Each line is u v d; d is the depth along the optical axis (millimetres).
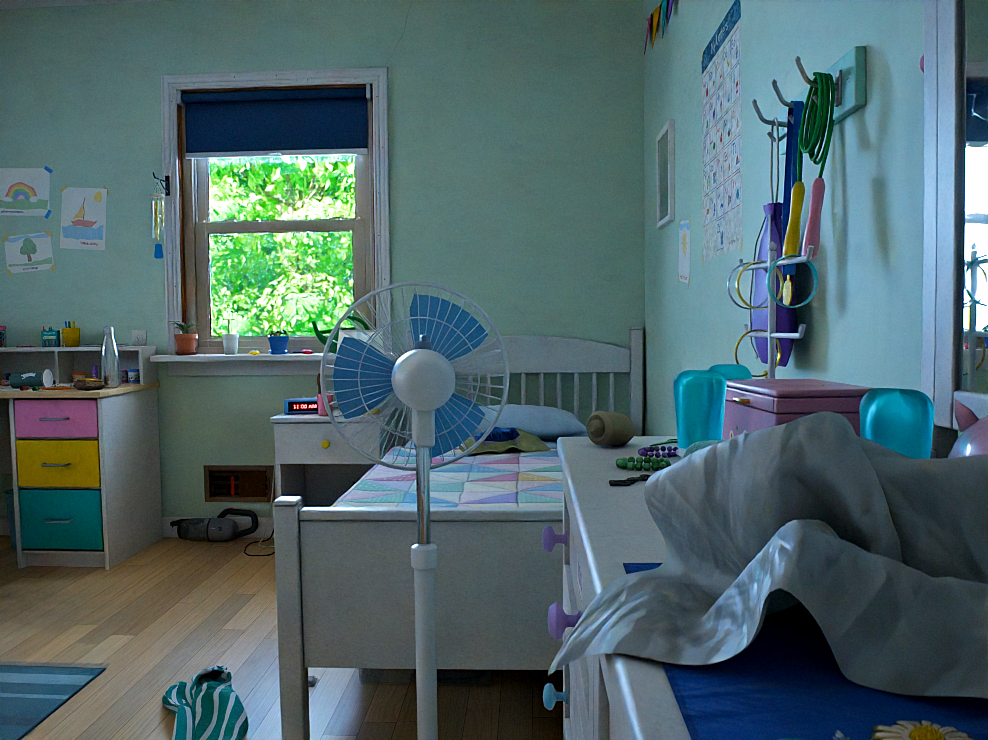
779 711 356
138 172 3768
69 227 3794
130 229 3785
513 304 3739
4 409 3811
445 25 3677
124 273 3798
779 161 1702
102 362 3424
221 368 3791
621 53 3655
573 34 3658
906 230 1128
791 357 1640
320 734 1976
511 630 1782
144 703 2136
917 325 1099
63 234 3797
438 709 2105
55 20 3740
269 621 2746
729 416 983
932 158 939
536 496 2244
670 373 3055
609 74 3663
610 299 3722
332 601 1793
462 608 1783
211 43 3720
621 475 929
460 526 1773
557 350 3687
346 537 1784
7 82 3766
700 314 2512
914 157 1099
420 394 1433
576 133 3684
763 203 1824
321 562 1789
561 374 3750
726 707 361
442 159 3713
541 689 2217
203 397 3818
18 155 3784
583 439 1220
